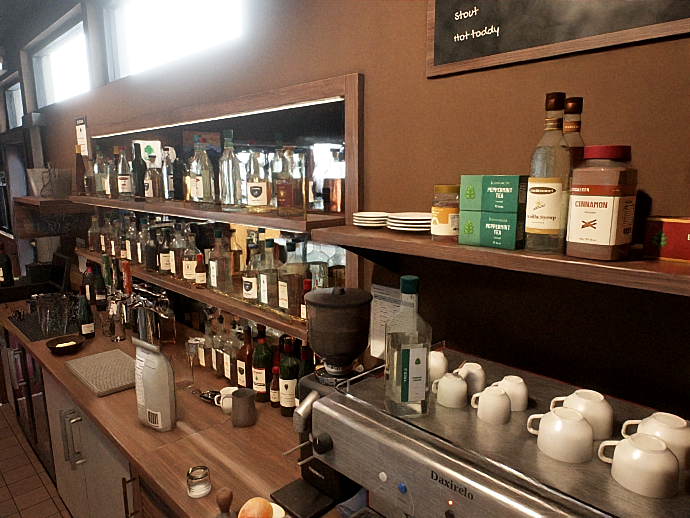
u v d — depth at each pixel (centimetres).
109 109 304.6
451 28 126.4
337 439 96.7
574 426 79.5
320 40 163.1
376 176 153.4
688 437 77.1
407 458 83.6
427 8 132.1
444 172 135.3
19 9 384.1
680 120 95.1
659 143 98.1
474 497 74.5
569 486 73.2
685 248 83.9
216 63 210.3
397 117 144.3
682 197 96.5
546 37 109.7
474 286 133.3
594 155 85.3
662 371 103.2
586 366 114.5
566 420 80.1
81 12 335.9
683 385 100.8
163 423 170.7
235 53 199.2
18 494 278.6
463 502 76.2
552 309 118.5
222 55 206.2
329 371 134.0
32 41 409.3
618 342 108.7
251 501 126.3
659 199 99.4
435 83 133.5
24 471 300.0
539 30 110.6
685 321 99.0
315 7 162.6
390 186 149.9
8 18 406.3
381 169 151.5
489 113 123.3
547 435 81.1
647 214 101.3
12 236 593.5
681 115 94.8
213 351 214.2
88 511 224.6
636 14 96.8
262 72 188.0
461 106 128.7
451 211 108.2
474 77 125.0
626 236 86.6
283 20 175.1
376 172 153.2
